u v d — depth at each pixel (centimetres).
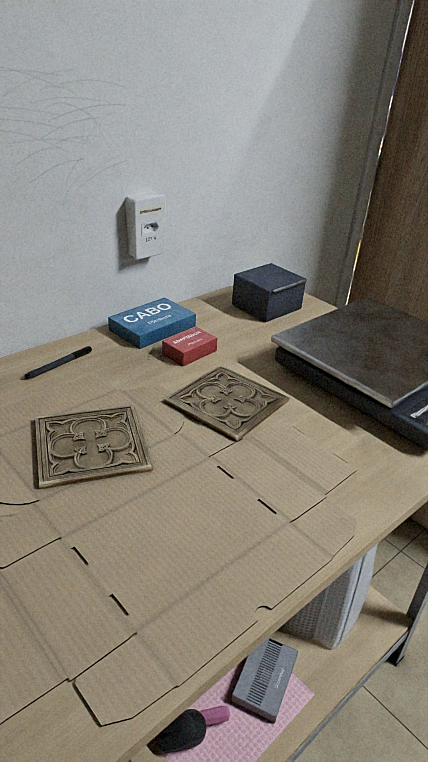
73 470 76.9
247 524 71.6
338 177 145.1
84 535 68.6
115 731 51.0
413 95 140.2
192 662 56.3
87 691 53.4
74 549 67.1
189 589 63.2
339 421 91.7
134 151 101.9
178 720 112.0
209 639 58.4
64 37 85.4
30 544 67.0
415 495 78.5
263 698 119.0
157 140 104.0
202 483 77.3
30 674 54.4
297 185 135.8
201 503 74.2
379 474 81.6
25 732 50.5
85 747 49.8
